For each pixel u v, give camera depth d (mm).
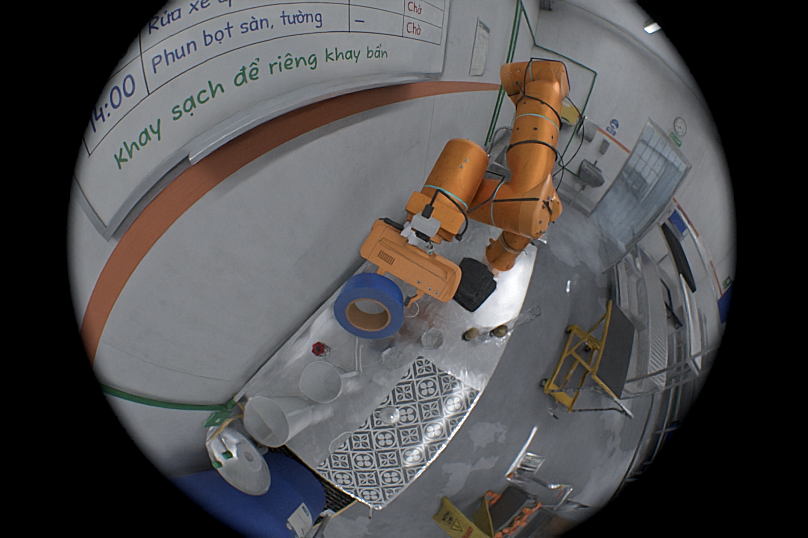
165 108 73
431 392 502
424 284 348
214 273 265
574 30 794
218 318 299
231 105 158
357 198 560
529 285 1723
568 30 859
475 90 806
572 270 1837
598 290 1646
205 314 263
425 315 672
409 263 355
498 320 658
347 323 344
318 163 377
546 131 262
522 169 289
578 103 1583
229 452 186
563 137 2101
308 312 632
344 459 334
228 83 133
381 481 288
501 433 891
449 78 570
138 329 99
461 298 696
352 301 323
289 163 318
